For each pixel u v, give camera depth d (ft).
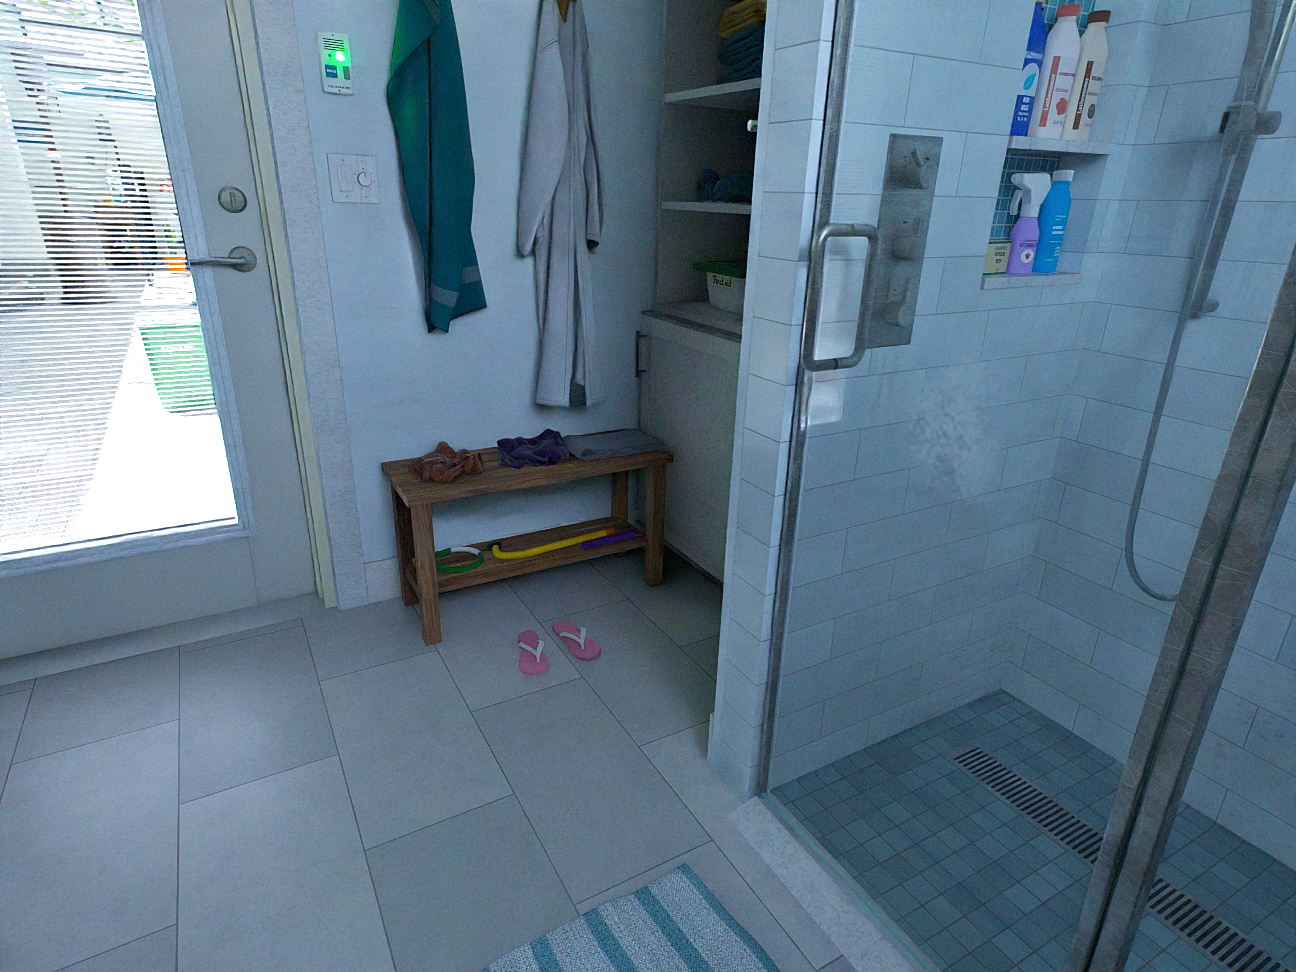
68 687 6.207
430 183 6.354
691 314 7.419
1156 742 2.770
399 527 7.185
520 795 5.213
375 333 6.758
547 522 8.302
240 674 6.408
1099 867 3.022
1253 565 2.415
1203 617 2.556
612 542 7.776
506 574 7.134
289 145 5.945
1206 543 2.502
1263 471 2.347
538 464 7.118
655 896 4.425
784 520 4.412
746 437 4.504
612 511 8.504
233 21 5.717
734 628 4.947
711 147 7.690
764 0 6.090
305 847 4.776
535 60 6.697
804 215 3.814
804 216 3.816
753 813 5.076
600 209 7.140
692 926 4.256
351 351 6.706
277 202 6.121
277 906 4.394
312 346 6.487
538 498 8.146
